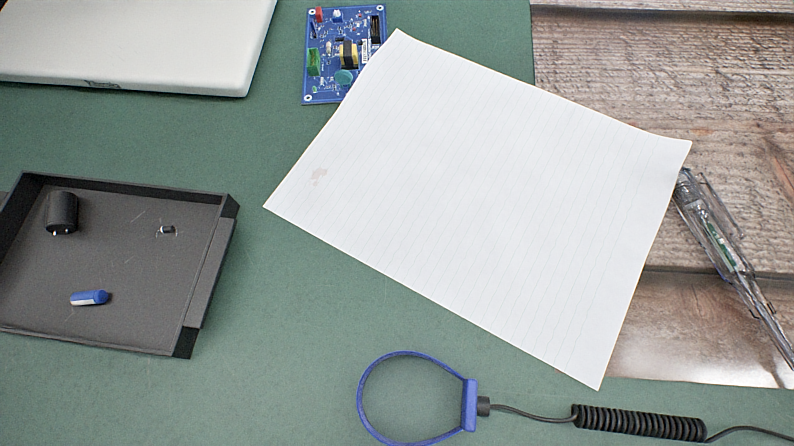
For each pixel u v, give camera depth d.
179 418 0.262
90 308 0.288
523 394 0.263
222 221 0.291
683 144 0.318
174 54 0.354
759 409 0.256
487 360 0.271
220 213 0.293
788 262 0.291
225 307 0.289
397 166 0.329
